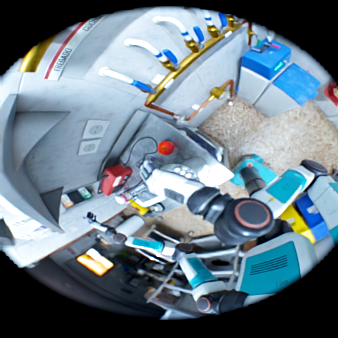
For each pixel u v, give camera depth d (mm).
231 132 1069
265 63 245
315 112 515
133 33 96
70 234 835
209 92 607
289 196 121
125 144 541
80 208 1158
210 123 1138
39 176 280
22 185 82
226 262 973
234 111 979
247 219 98
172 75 253
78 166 434
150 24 79
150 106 341
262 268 121
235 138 1069
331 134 466
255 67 317
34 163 231
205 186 170
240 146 1070
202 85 484
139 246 414
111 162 598
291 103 374
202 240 1525
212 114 1094
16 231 95
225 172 386
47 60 62
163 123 435
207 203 147
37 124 125
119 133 458
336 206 65
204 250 1651
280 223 248
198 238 1732
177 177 185
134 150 544
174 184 186
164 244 445
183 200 180
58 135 243
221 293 113
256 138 965
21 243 338
